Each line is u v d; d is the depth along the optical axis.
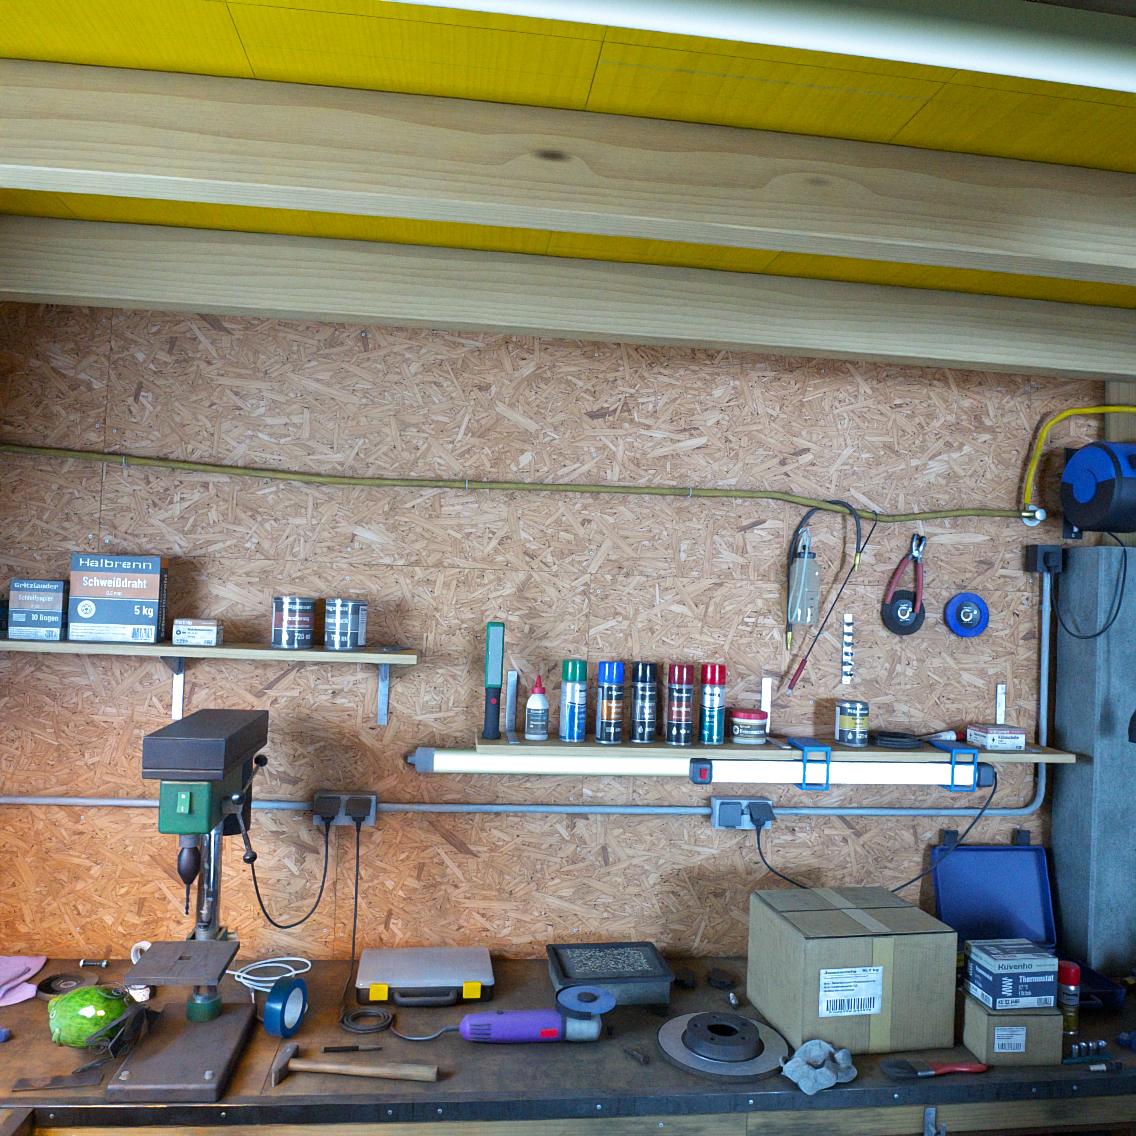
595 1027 1.893
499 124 1.379
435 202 1.372
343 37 1.229
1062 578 2.523
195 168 1.323
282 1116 1.627
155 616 2.121
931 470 2.511
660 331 2.038
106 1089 1.600
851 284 2.095
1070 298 2.137
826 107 1.357
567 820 2.364
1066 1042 1.973
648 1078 1.775
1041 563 2.484
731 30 0.816
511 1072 1.778
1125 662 2.372
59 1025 1.684
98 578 2.107
